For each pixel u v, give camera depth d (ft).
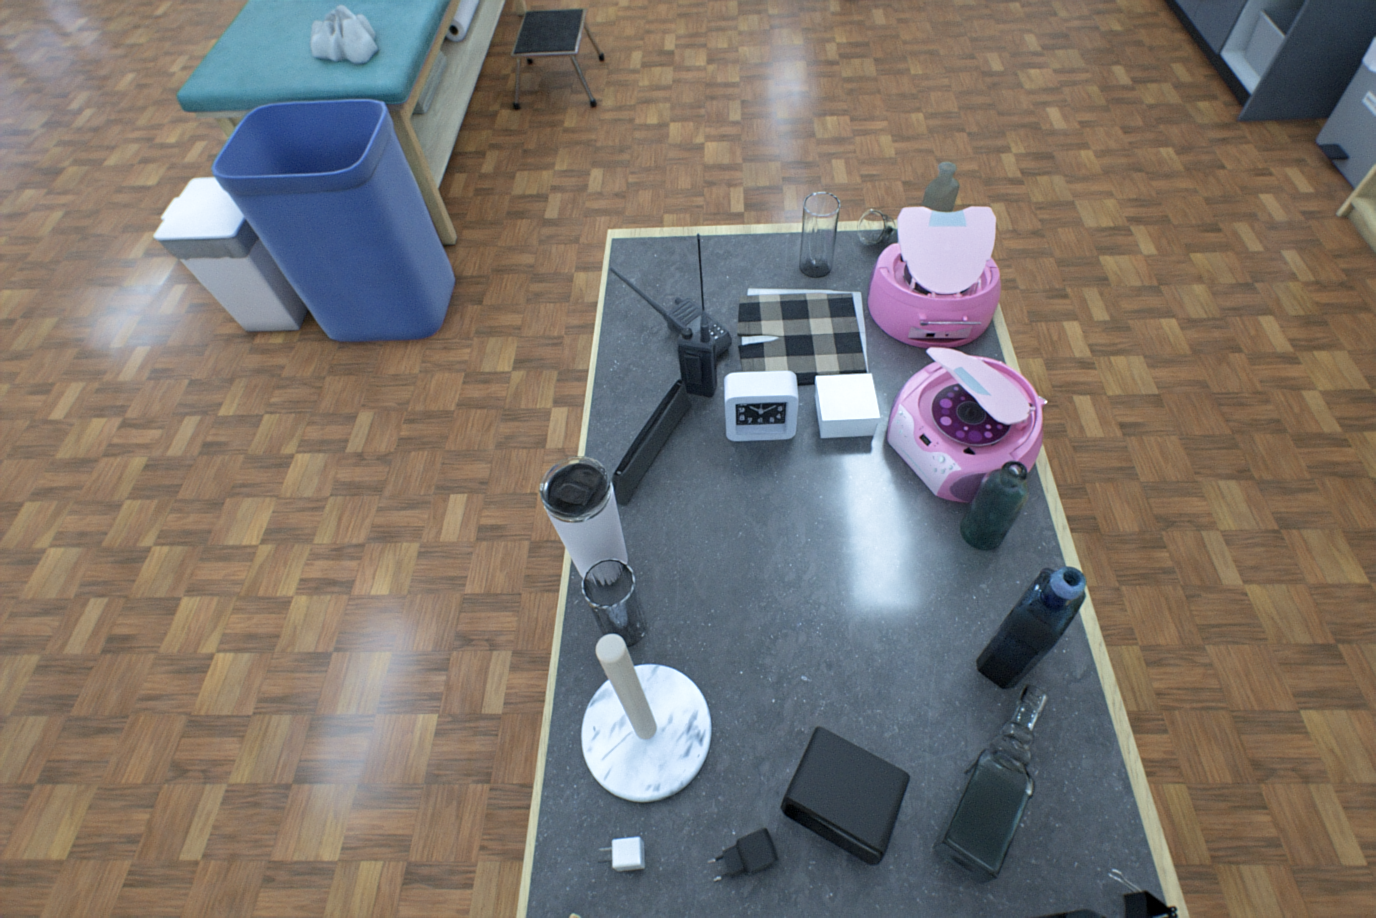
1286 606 5.768
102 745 5.583
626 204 9.060
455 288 8.332
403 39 7.496
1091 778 2.847
